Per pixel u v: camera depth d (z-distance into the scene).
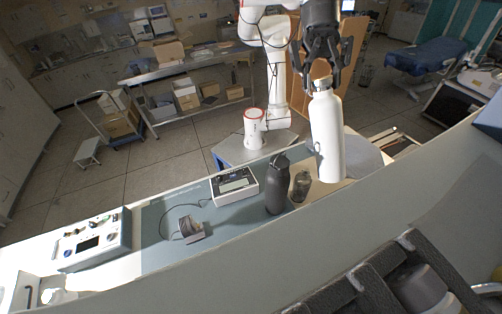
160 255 0.494
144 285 0.089
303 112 2.388
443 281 0.057
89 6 2.841
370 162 0.670
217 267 0.094
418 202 0.108
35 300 0.375
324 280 0.085
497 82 1.337
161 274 0.093
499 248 0.075
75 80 3.252
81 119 3.080
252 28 0.554
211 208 0.594
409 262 0.072
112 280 0.447
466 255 0.079
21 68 2.695
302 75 0.343
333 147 0.373
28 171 1.985
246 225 0.542
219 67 4.297
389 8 5.321
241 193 0.573
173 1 3.459
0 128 1.694
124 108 2.211
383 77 3.225
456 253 0.082
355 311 0.066
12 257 0.478
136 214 0.598
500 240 0.078
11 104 1.959
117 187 1.822
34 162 2.125
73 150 2.391
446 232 0.091
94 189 1.825
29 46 2.824
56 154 2.365
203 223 0.558
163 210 0.602
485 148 0.133
